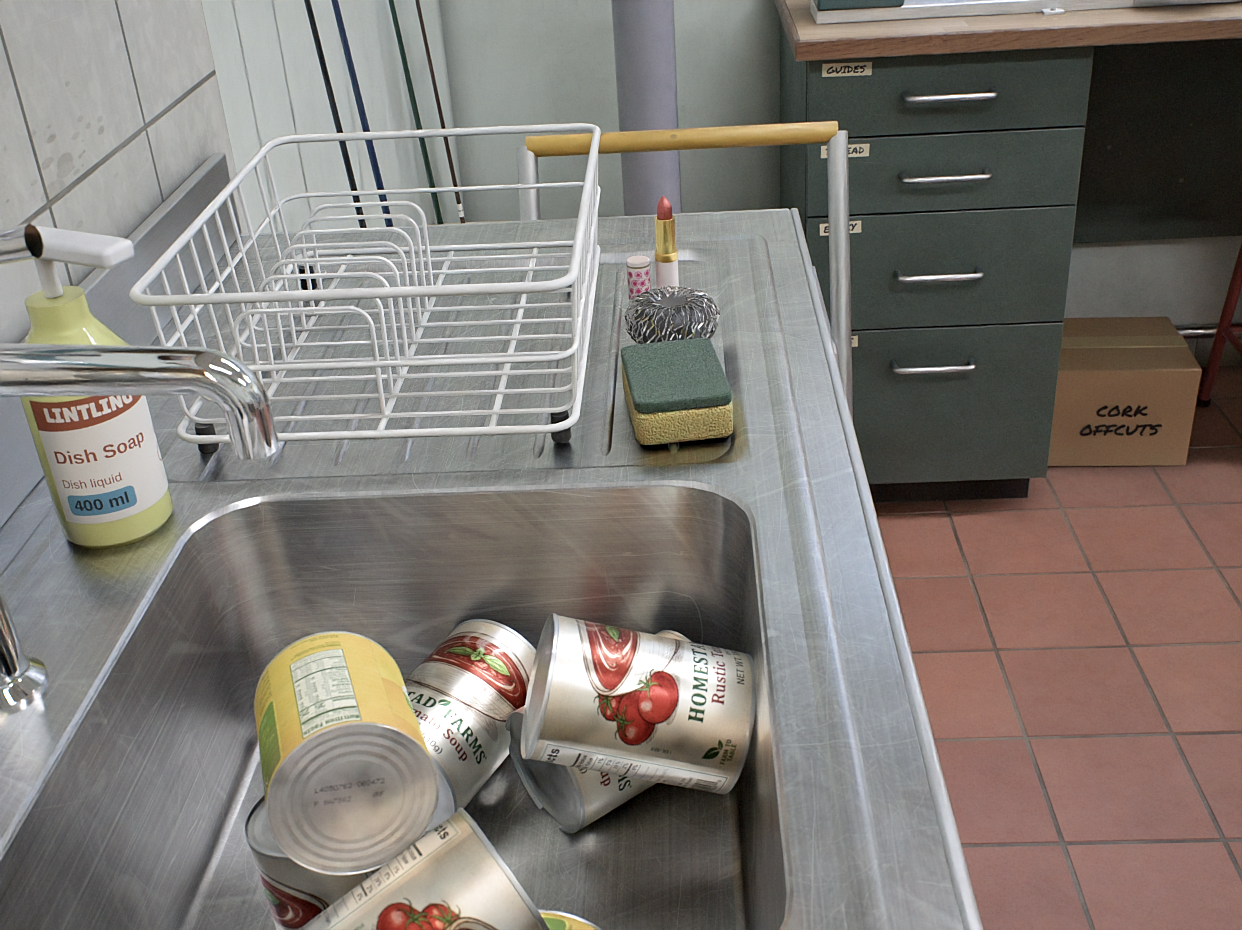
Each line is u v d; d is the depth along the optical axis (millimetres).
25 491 861
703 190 2670
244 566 851
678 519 839
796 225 1227
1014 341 2189
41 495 865
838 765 598
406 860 593
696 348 932
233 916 755
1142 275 2733
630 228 1245
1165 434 2451
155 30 1146
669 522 840
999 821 1731
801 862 551
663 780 726
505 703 814
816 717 629
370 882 592
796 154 2231
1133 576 2186
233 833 812
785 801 583
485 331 1065
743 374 955
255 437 594
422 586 866
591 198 1027
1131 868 1651
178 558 794
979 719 1905
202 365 580
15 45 904
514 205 2696
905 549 2293
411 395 914
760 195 2672
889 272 2136
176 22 1195
